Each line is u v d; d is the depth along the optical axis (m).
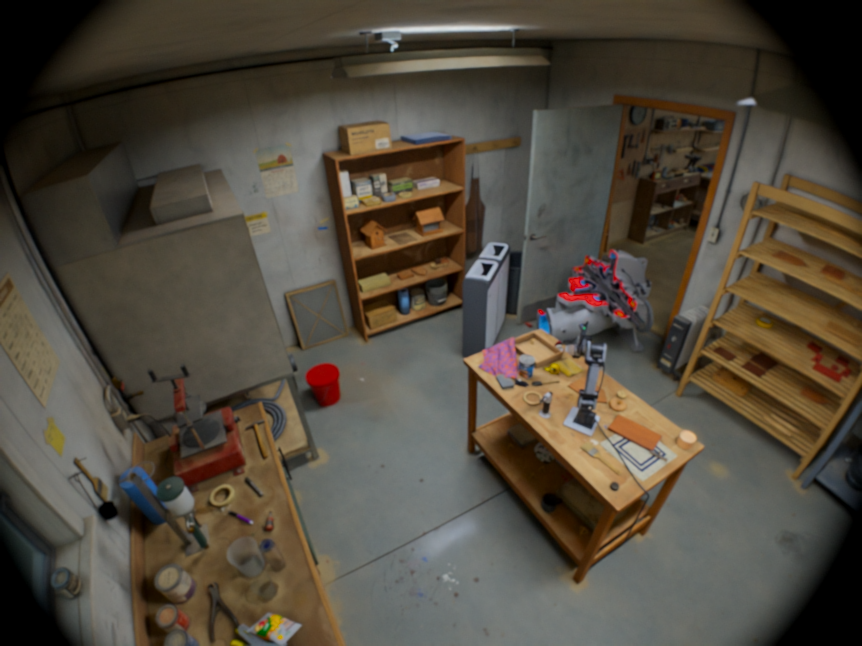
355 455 3.015
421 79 3.443
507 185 4.458
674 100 2.978
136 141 2.692
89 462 1.411
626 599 2.072
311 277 3.910
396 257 4.244
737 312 2.897
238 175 3.158
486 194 4.387
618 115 3.420
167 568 1.367
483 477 2.799
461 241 4.147
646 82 3.124
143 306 1.891
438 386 3.574
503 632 2.000
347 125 3.250
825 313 2.364
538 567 2.271
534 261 3.880
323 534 2.516
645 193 5.430
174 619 1.236
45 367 1.311
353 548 2.433
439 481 2.794
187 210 1.919
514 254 4.434
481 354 2.541
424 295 4.394
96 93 2.410
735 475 2.627
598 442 1.935
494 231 4.699
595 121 3.348
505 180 4.411
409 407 3.386
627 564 2.231
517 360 2.474
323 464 2.963
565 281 4.230
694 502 2.503
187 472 1.744
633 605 2.041
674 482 2.030
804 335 2.626
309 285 3.942
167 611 1.260
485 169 4.222
